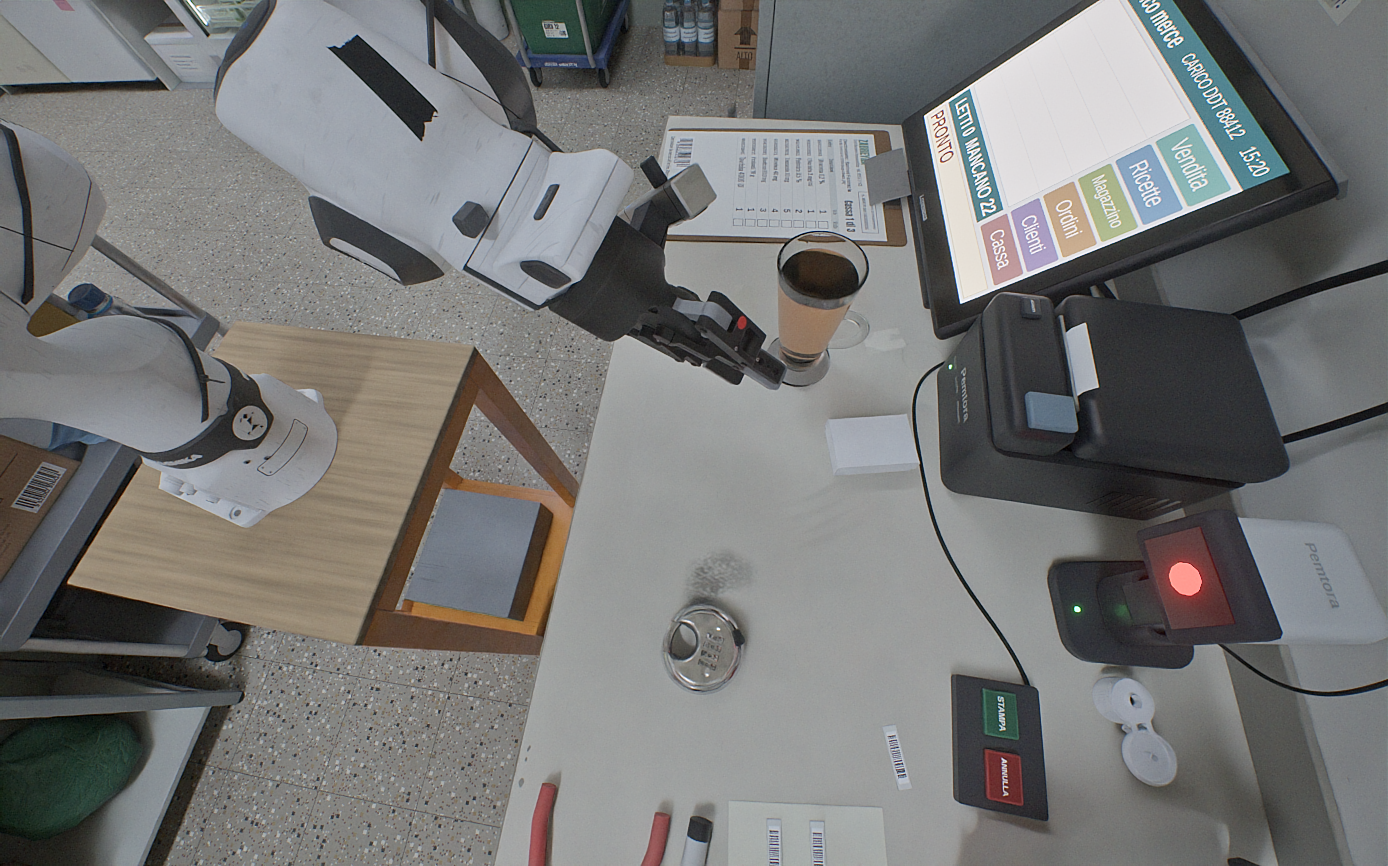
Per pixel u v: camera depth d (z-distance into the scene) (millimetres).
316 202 275
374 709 1211
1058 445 356
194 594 545
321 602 536
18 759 931
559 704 408
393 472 600
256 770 1161
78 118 2466
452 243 266
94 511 926
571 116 2225
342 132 222
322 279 1856
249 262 1917
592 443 511
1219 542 258
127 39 2297
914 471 483
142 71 2411
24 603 832
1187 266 480
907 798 369
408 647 609
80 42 2298
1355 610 243
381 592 550
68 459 950
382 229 284
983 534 453
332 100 216
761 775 380
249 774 1158
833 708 398
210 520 583
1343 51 349
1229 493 410
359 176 235
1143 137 416
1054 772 371
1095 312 389
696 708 403
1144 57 439
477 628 781
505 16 2579
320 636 520
